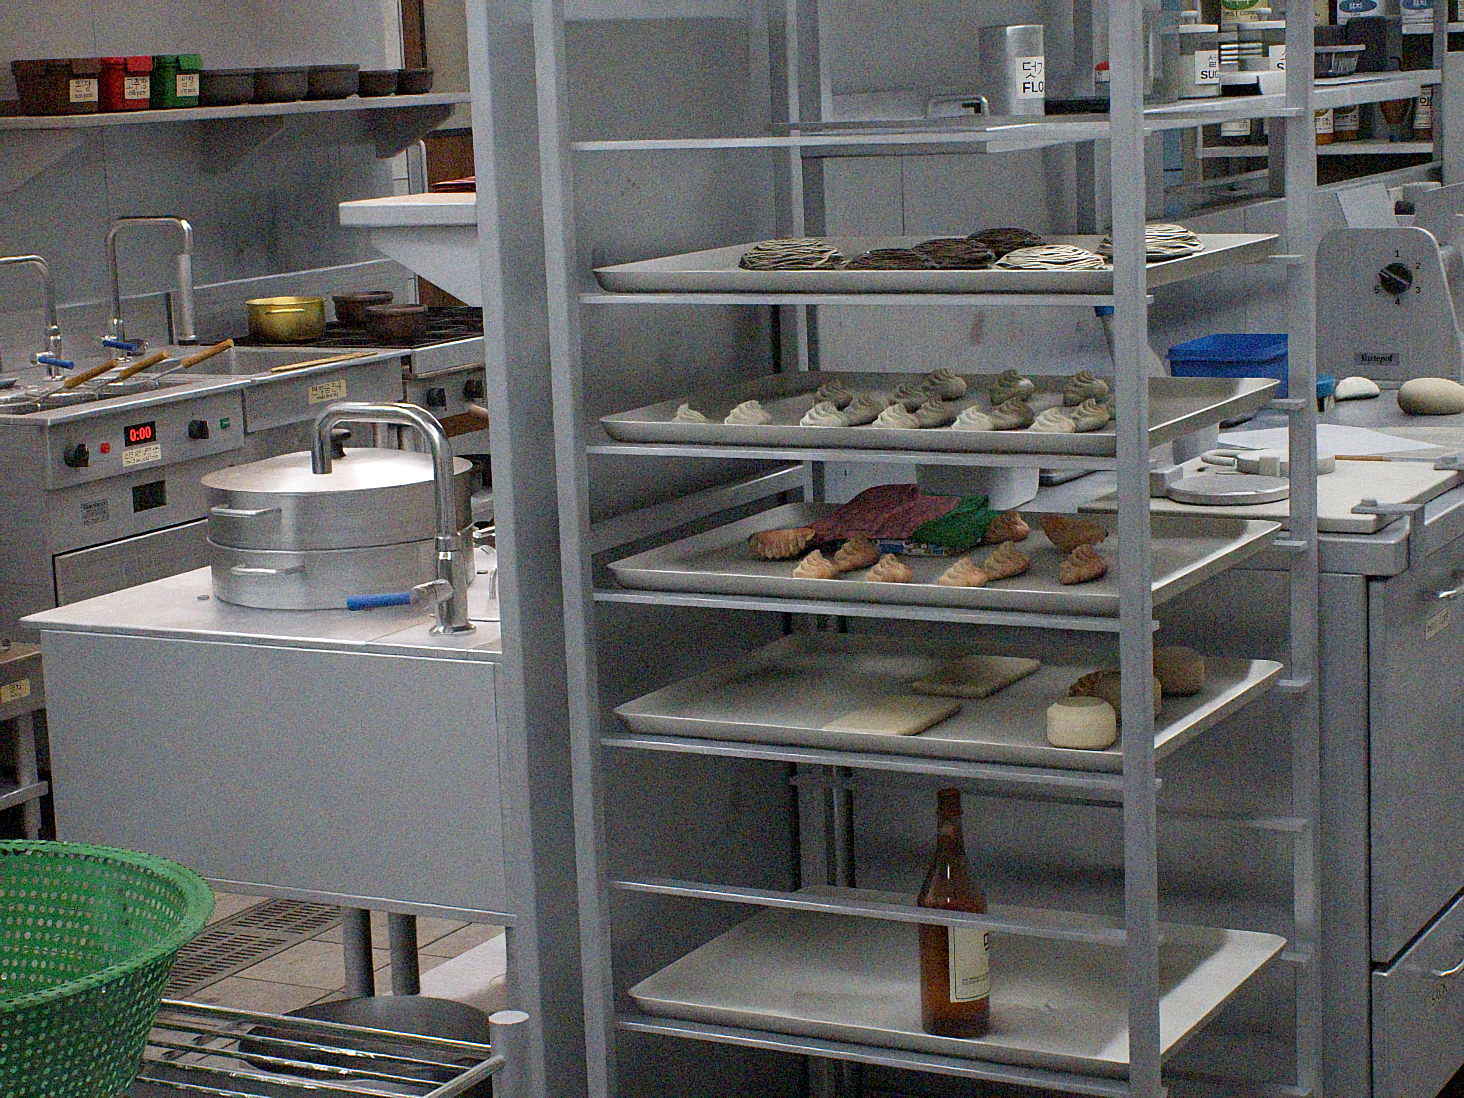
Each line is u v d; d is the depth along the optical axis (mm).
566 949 3197
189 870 1917
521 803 3123
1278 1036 3427
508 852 3154
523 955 3155
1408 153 10195
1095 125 3697
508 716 3112
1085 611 2865
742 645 3521
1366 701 3324
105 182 6533
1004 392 3234
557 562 3146
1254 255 3098
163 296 6666
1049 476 3740
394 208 3077
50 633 3408
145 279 6664
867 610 2951
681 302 2993
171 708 3341
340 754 3239
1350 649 3308
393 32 7481
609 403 3226
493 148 3005
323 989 4618
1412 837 3433
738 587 3041
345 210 3107
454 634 3203
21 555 5472
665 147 2972
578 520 3067
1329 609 3312
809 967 3320
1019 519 3300
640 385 3283
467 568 3503
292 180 7122
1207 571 3008
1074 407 3186
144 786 3379
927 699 3161
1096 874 3502
